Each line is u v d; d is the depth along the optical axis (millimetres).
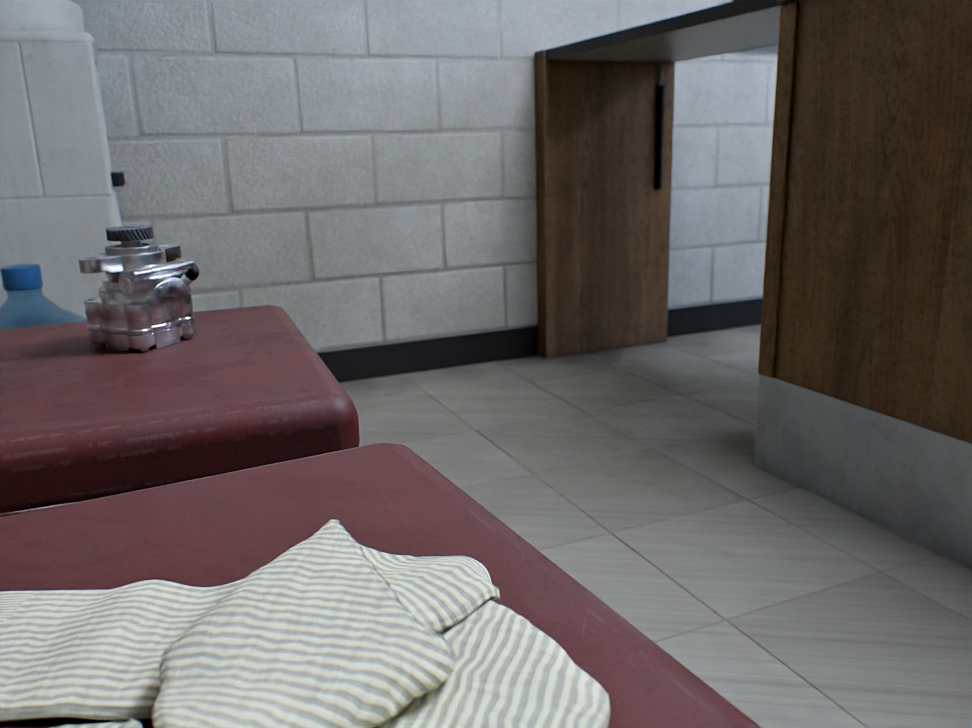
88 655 286
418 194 2388
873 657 1066
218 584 347
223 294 2231
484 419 2052
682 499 1557
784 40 1482
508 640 280
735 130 2786
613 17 2510
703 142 2745
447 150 2393
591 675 280
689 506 1526
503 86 2418
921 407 1326
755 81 2774
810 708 974
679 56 2395
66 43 1493
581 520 1482
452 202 2439
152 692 269
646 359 2580
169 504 429
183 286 773
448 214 2439
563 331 2619
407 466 471
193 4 2043
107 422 569
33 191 1525
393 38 2258
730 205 2849
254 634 265
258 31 2117
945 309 1264
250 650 258
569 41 2470
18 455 540
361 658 255
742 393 2200
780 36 1490
